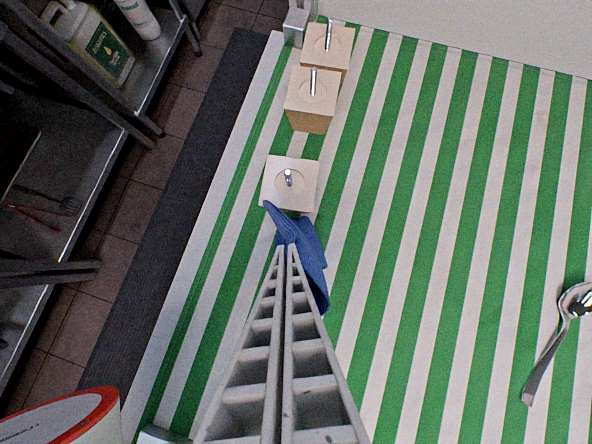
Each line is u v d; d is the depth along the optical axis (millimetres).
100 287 1077
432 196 340
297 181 281
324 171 351
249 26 1314
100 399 177
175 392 302
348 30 312
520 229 329
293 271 107
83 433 142
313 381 57
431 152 352
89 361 1018
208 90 1243
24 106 1026
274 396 55
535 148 349
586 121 355
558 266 319
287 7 1331
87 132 997
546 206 334
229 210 343
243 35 1297
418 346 305
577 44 329
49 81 1046
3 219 936
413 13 355
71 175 963
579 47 332
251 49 1280
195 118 1217
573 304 307
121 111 1011
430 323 310
